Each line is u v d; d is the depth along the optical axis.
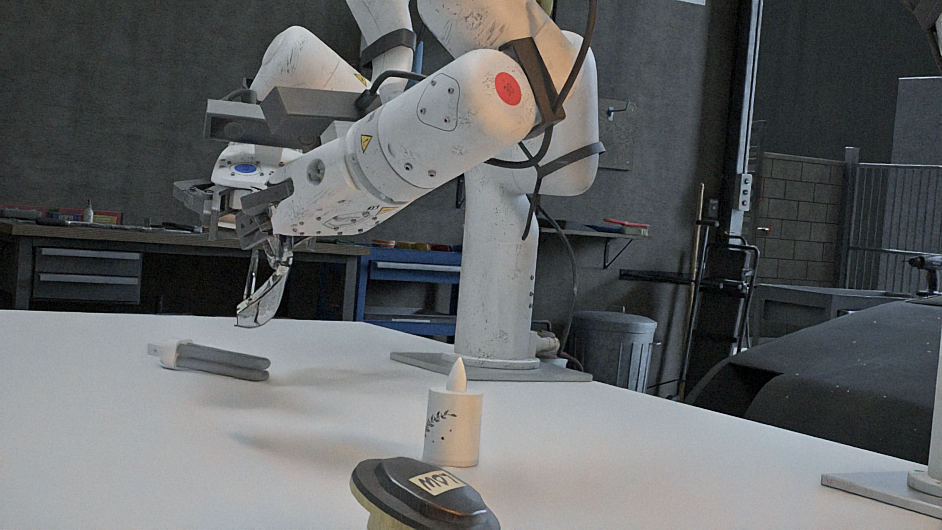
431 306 7.381
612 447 1.359
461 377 1.204
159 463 1.102
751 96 8.153
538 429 1.430
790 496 1.189
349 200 1.150
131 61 6.498
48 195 6.360
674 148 8.087
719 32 8.182
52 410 1.298
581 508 1.070
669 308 8.161
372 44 1.620
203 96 6.681
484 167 1.843
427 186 1.122
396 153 1.099
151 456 1.127
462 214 7.430
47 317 2.077
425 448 1.204
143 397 1.418
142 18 6.507
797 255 15.090
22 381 1.454
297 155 1.449
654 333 8.121
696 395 3.695
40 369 1.549
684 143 8.120
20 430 1.189
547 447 1.327
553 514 1.041
